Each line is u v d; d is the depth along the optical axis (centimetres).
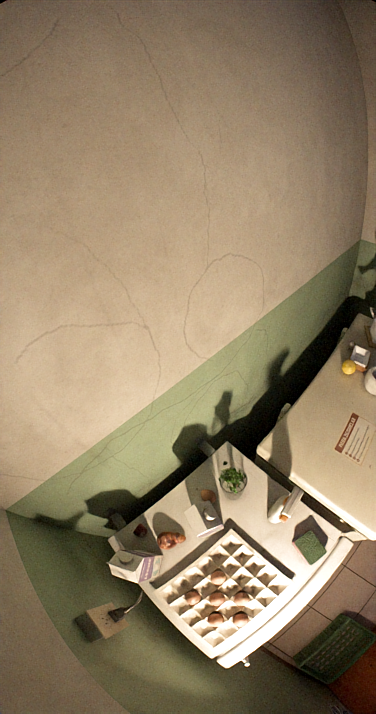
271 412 128.1
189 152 27.1
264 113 29.2
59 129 15.3
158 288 37.4
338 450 66.1
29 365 28.2
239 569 46.0
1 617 11.1
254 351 73.0
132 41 10.0
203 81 19.6
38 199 19.1
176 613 38.4
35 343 27.5
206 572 47.6
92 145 19.0
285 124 33.7
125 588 47.5
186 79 18.2
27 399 30.0
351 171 66.2
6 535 28.0
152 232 31.4
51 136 15.3
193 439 74.2
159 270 35.8
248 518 58.5
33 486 37.3
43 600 21.3
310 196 53.9
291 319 82.8
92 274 28.8
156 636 32.7
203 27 10.6
